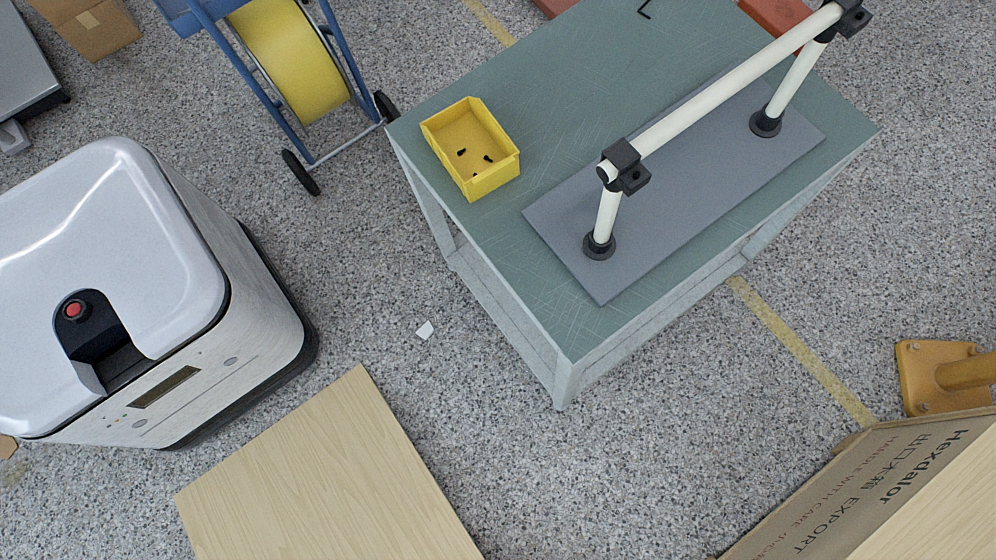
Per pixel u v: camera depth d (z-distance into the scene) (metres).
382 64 2.049
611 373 1.657
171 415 1.377
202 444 1.652
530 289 0.960
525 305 0.954
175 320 1.143
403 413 1.651
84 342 1.132
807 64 0.855
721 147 1.014
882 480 1.180
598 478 1.568
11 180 1.972
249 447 1.637
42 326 1.142
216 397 1.454
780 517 1.400
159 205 1.228
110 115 2.038
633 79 1.083
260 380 1.536
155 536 1.578
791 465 1.554
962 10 1.998
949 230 1.744
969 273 1.698
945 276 1.699
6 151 1.944
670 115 0.710
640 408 1.622
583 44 1.115
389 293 1.770
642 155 0.700
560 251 0.967
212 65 2.086
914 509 1.006
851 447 1.481
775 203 0.988
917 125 1.863
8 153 1.953
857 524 1.085
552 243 0.972
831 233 1.760
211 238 1.308
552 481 1.572
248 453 1.630
